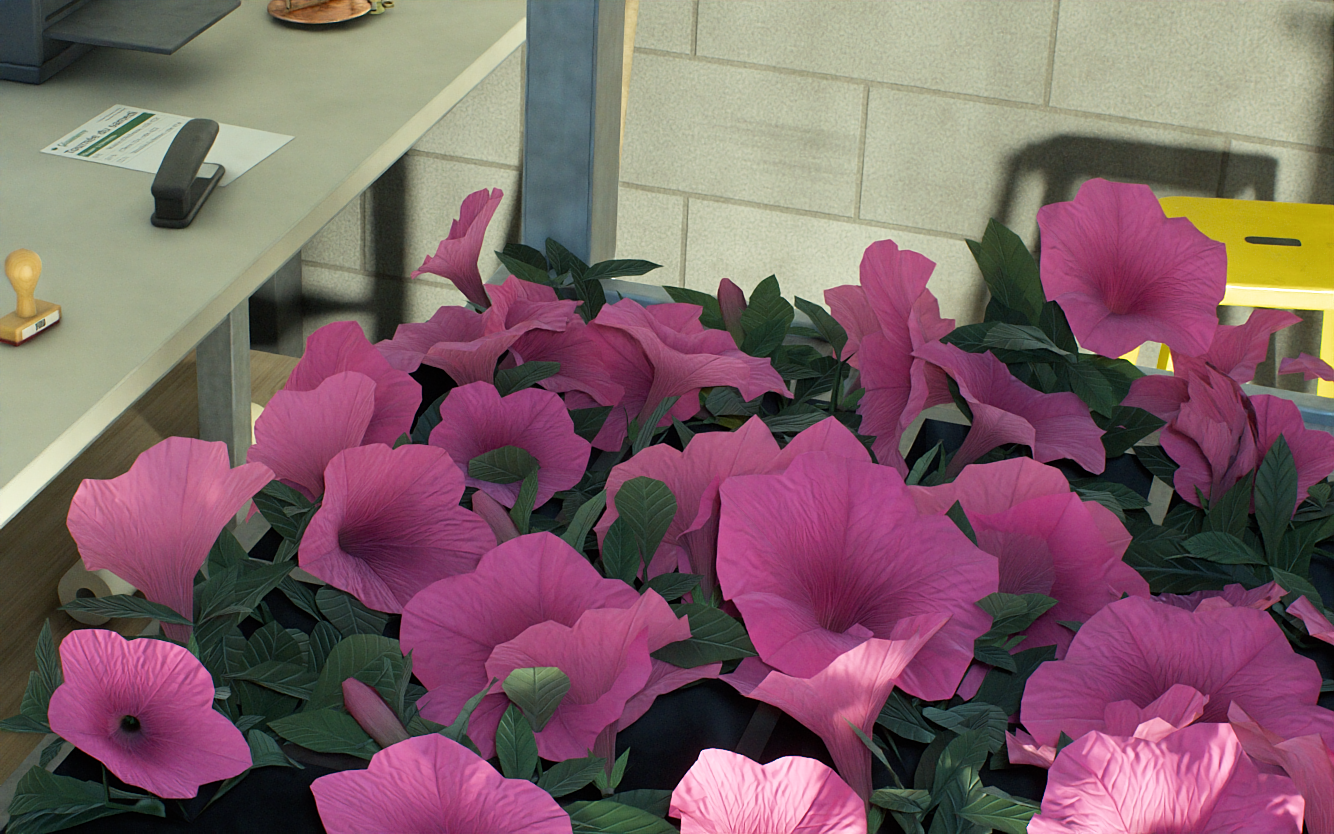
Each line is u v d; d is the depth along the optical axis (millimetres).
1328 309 3237
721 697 767
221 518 686
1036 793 748
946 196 3883
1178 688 647
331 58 2998
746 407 812
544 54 1078
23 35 2867
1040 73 3763
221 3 2971
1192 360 857
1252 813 586
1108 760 582
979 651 680
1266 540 716
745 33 3867
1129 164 3781
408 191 4138
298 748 719
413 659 686
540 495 770
